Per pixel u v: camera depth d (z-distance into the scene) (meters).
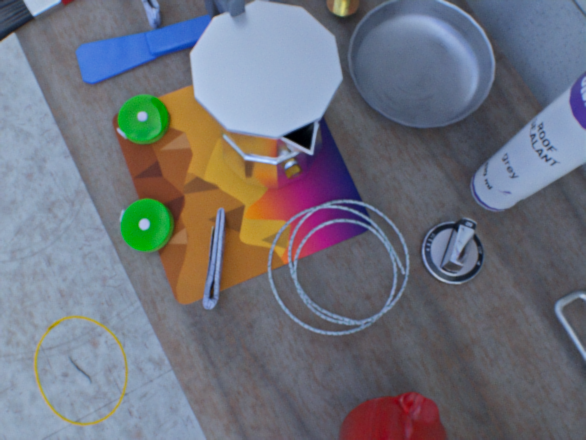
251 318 0.449
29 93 1.386
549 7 0.462
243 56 0.343
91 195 0.472
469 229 0.442
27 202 1.315
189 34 0.500
